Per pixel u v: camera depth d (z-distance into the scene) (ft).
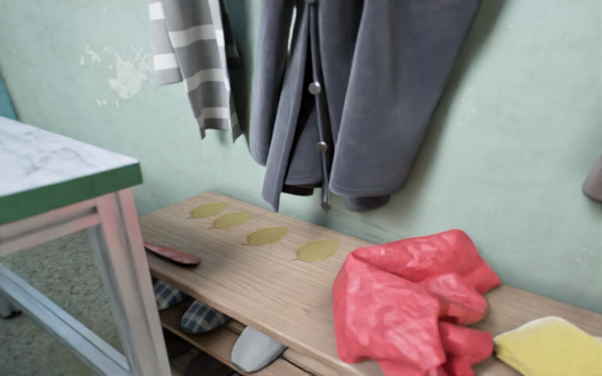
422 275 1.841
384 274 1.591
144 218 2.657
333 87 1.643
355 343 1.431
